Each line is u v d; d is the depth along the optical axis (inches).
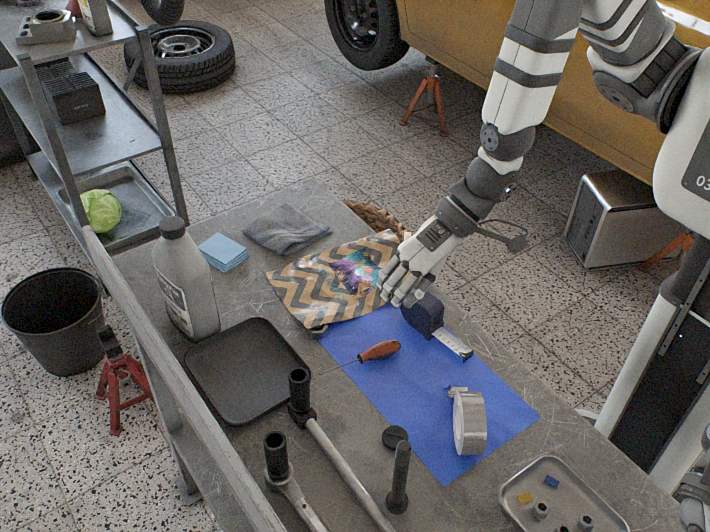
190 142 121.41
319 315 44.21
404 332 44.10
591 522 33.79
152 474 72.90
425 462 37.09
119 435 76.41
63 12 73.77
